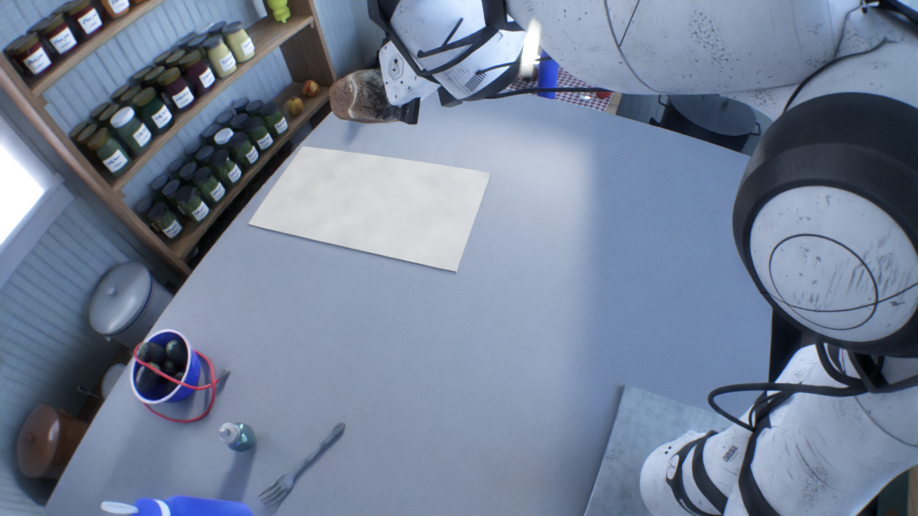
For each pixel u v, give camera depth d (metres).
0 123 0.689
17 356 0.874
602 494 0.584
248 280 0.872
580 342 0.749
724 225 0.880
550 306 0.796
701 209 0.911
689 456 0.476
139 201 1.232
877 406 0.159
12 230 0.785
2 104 0.687
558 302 0.800
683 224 0.889
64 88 0.848
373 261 0.882
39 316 0.940
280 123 1.439
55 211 0.924
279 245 0.924
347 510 0.598
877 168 0.086
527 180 0.990
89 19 0.683
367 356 0.758
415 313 0.805
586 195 0.953
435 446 0.657
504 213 0.935
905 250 0.084
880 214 0.088
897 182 0.082
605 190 0.959
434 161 1.047
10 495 0.682
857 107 0.097
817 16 0.117
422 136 1.108
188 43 1.107
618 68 0.212
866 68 0.110
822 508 0.214
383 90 0.650
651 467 0.577
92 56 0.894
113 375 1.193
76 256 1.041
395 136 1.117
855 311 0.104
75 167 0.860
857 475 0.187
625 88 0.232
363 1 1.853
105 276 1.103
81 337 1.109
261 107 1.423
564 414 0.675
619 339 0.746
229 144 1.295
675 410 0.651
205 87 1.083
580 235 0.888
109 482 0.602
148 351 0.680
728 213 0.900
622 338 0.747
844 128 0.097
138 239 1.269
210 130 1.360
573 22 0.211
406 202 0.969
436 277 0.850
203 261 0.912
